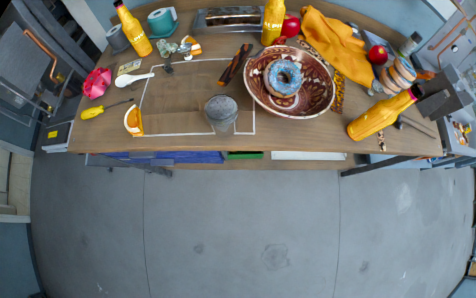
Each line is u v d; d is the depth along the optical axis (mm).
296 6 463
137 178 1205
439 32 272
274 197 1214
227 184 1223
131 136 366
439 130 515
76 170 1185
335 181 1251
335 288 1066
